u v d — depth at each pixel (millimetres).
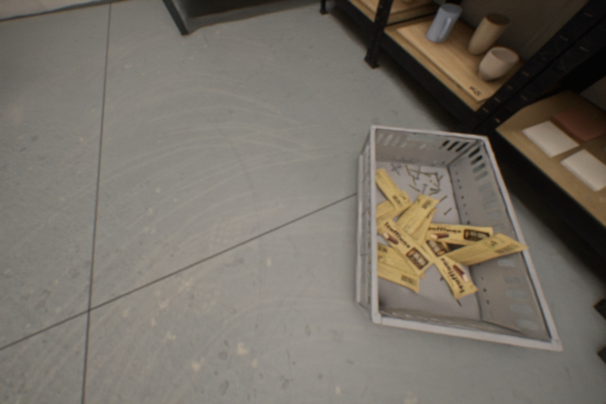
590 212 441
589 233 450
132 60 948
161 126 756
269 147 713
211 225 580
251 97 833
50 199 615
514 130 550
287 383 423
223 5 1212
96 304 487
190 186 638
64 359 439
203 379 425
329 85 872
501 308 418
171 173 660
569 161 493
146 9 1182
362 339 458
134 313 479
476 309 482
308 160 688
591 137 530
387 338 459
